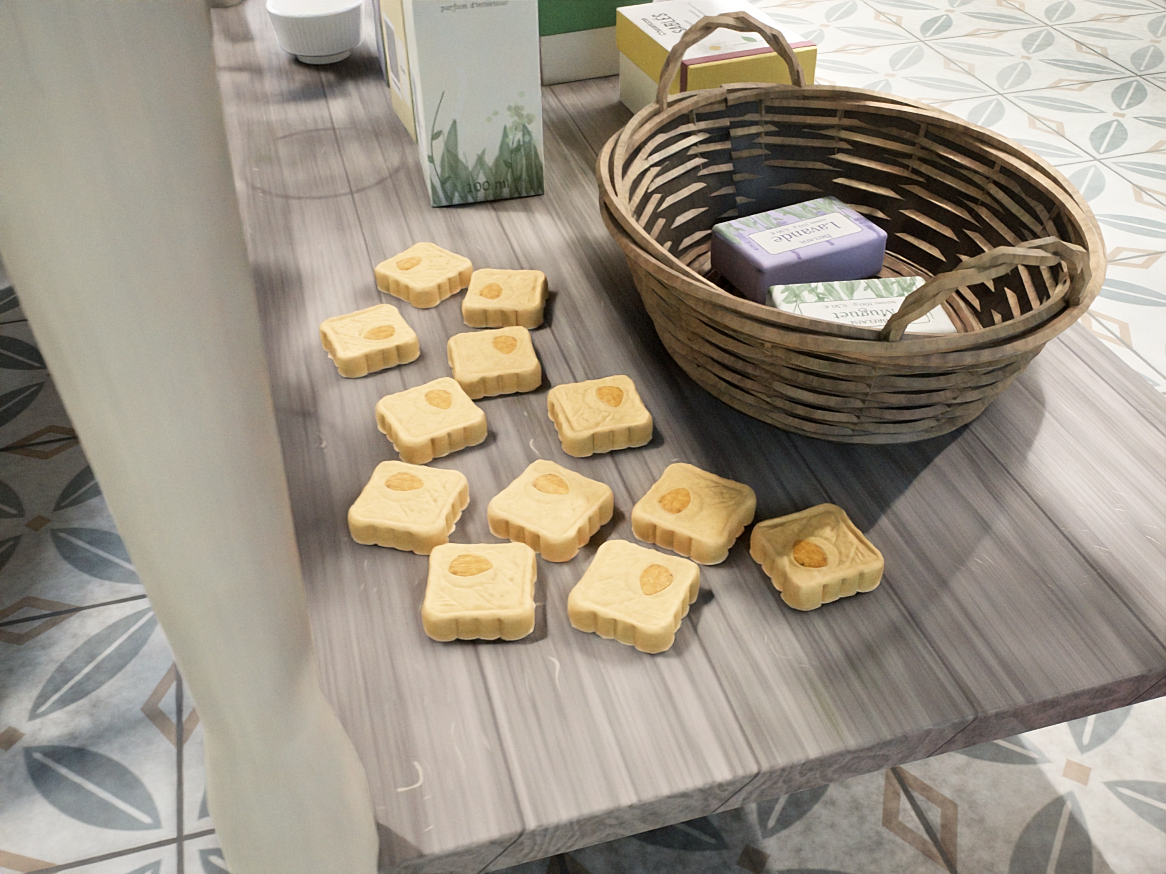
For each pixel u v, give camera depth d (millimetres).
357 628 466
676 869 621
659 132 671
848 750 418
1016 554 493
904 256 679
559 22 886
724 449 553
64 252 216
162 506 259
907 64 1531
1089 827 637
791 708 431
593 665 449
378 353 603
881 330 479
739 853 628
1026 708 433
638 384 595
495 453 553
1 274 1135
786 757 414
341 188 779
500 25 692
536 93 723
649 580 465
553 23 884
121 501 262
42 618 773
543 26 883
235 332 246
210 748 329
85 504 863
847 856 625
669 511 498
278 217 747
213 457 256
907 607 470
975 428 562
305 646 315
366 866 374
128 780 671
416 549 498
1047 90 1454
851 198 695
